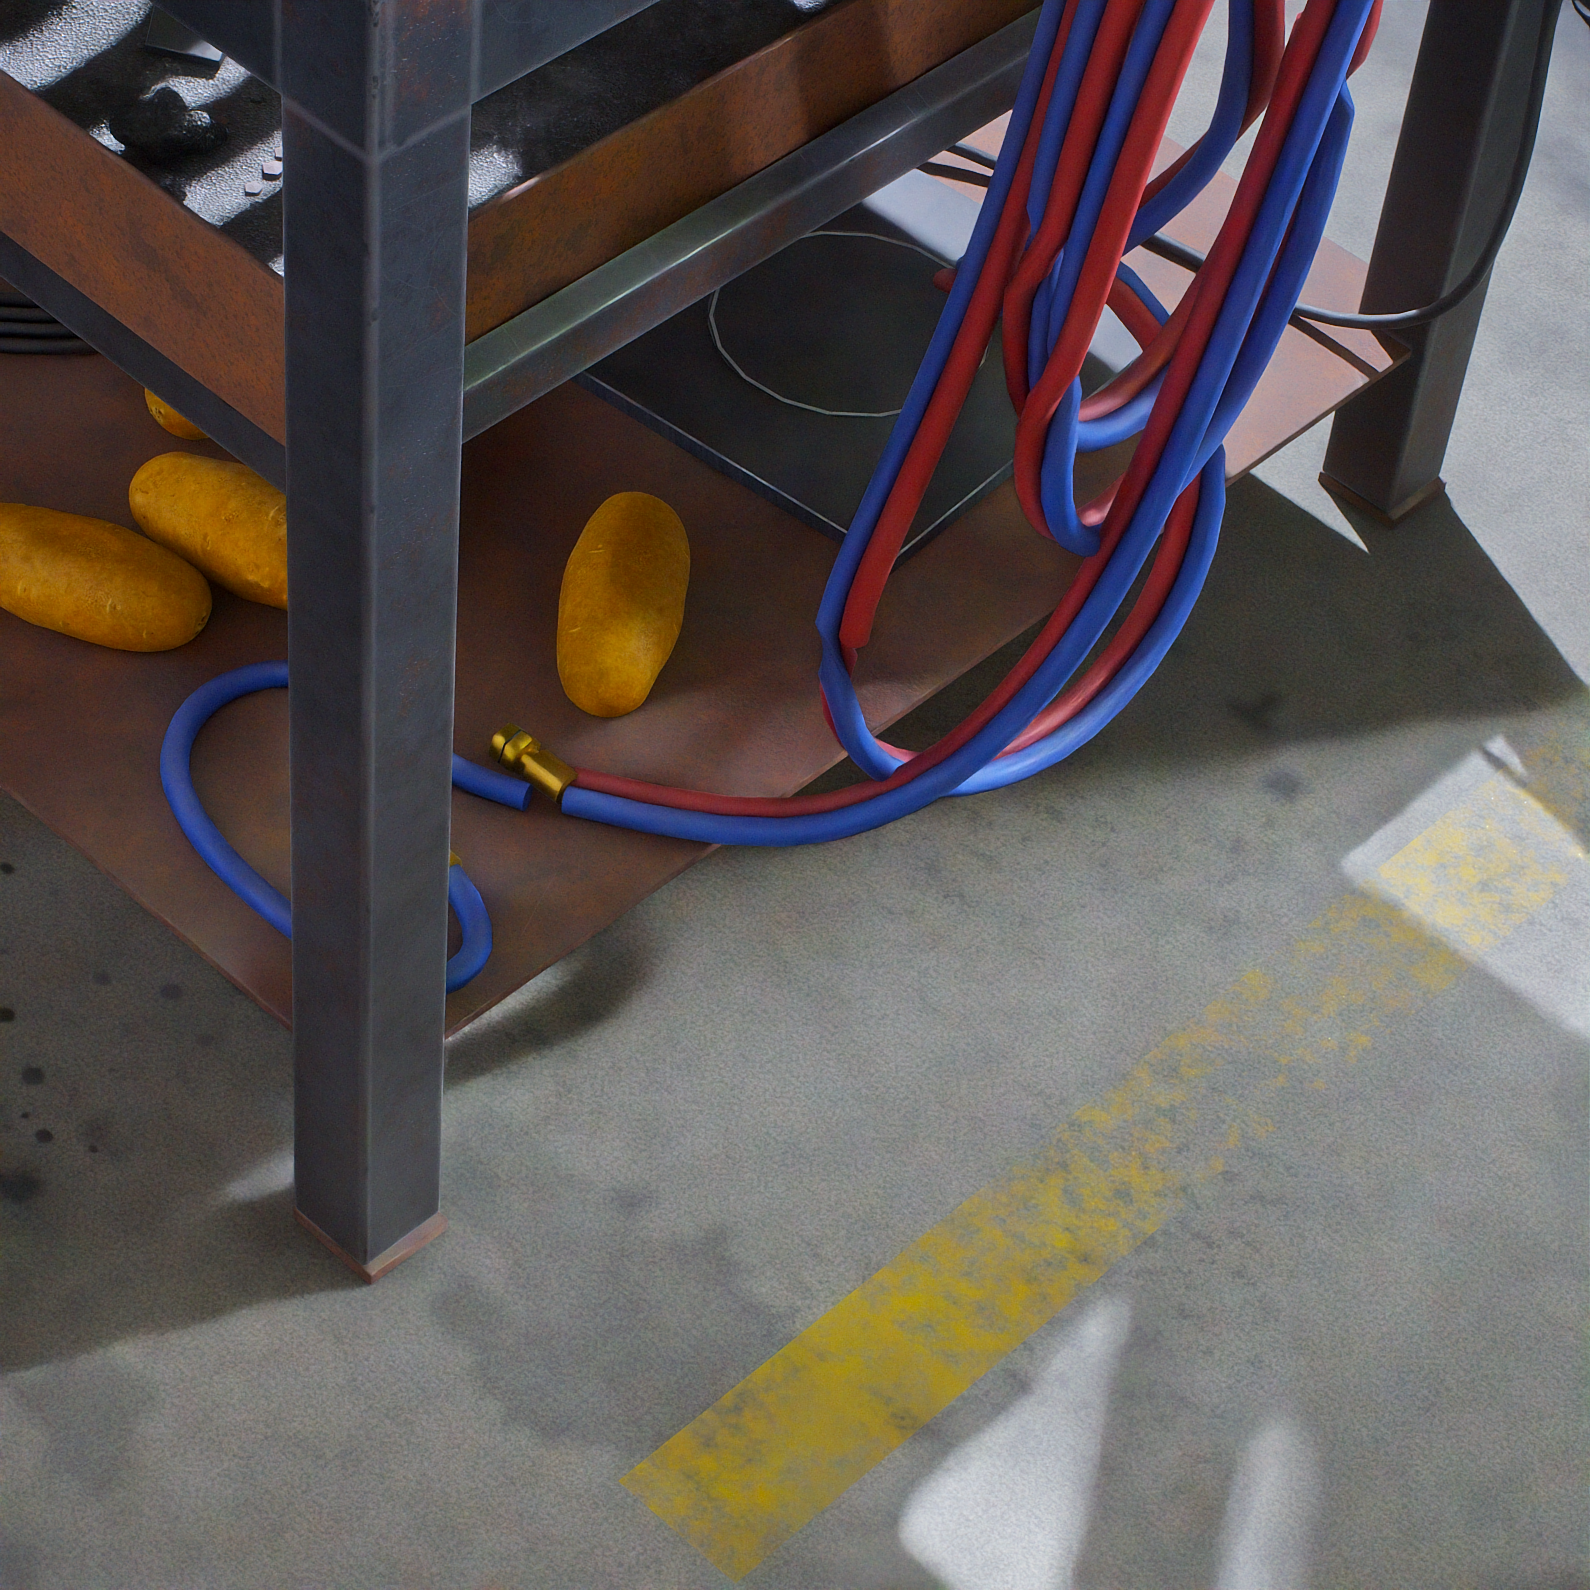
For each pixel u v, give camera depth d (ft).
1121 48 5.574
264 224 5.963
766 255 6.070
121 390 7.299
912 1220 6.750
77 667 6.848
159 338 5.808
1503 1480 6.505
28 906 7.042
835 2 6.417
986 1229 6.747
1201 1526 6.403
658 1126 6.836
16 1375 6.414
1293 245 6.288
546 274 5.831
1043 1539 6.365
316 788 5.865
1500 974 7.204
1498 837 7.419
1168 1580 6.334
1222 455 6.870
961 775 6.493
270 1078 6.838
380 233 5.062
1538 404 8.206
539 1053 6.918
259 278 5.542
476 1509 6.320
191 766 6.722
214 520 6.884
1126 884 7.274
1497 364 8.276
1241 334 6.057
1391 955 7.213
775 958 7.097
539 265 5.806
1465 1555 6.407
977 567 7.174
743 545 7.164
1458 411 8.173
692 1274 6.643
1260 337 6.368
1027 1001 7.078
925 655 7.023
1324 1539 6.406
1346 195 8.593
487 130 6.147
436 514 5.502
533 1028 6.953
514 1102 6.846
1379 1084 7.018
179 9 5.097
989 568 7.175
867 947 7.130
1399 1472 6.499
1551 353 8.312
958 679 7.574
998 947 7.153
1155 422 6.166
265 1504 6.296
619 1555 6.286
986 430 7.350
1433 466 7.947
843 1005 7.040
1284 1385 6.592
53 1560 6.202
